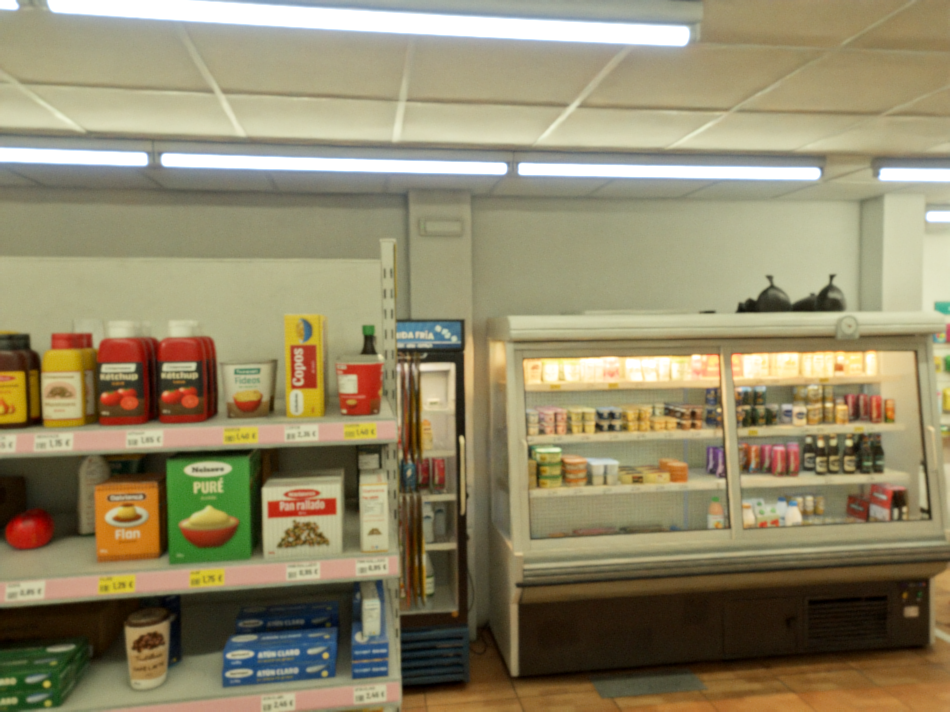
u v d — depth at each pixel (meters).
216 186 3.987
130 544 1.339
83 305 1.697
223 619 1.660
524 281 4.386
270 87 2.372
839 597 4.021
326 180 3.847
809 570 3.853
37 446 1.243
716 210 4.557
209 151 3.040
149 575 1.284
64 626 1.469
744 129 2.954
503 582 3.920
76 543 1.457
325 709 1.334
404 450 1.804
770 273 4.631
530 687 3.704
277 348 1.768
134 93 2.429
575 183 4.005
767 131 2.991
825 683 3.736
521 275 4.381
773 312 4.052
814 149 3.317
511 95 2.475
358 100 2.493
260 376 1.344
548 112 2.678
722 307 4.591
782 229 4.630
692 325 3.772
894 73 2.335
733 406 3.884
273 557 1.339
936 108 2.732
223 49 2.053
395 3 1.671
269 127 2.837
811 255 4.669
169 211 4.056
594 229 4.440
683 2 1.769
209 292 1.738
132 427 1.271
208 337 1.430
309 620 1.505
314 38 1.977
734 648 3.937
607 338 3.721
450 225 4.075
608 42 2.014
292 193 4.154
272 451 1.660
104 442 1.259
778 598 3.965
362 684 1.354
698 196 4.480
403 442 1.810
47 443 1.246
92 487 1.504
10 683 1.279
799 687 3.695
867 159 3.551
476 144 3.128
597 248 4.448
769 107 2.661
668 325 3.752
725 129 2.949
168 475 1.305
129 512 1.336
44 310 1.685
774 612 3.965
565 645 3.789
